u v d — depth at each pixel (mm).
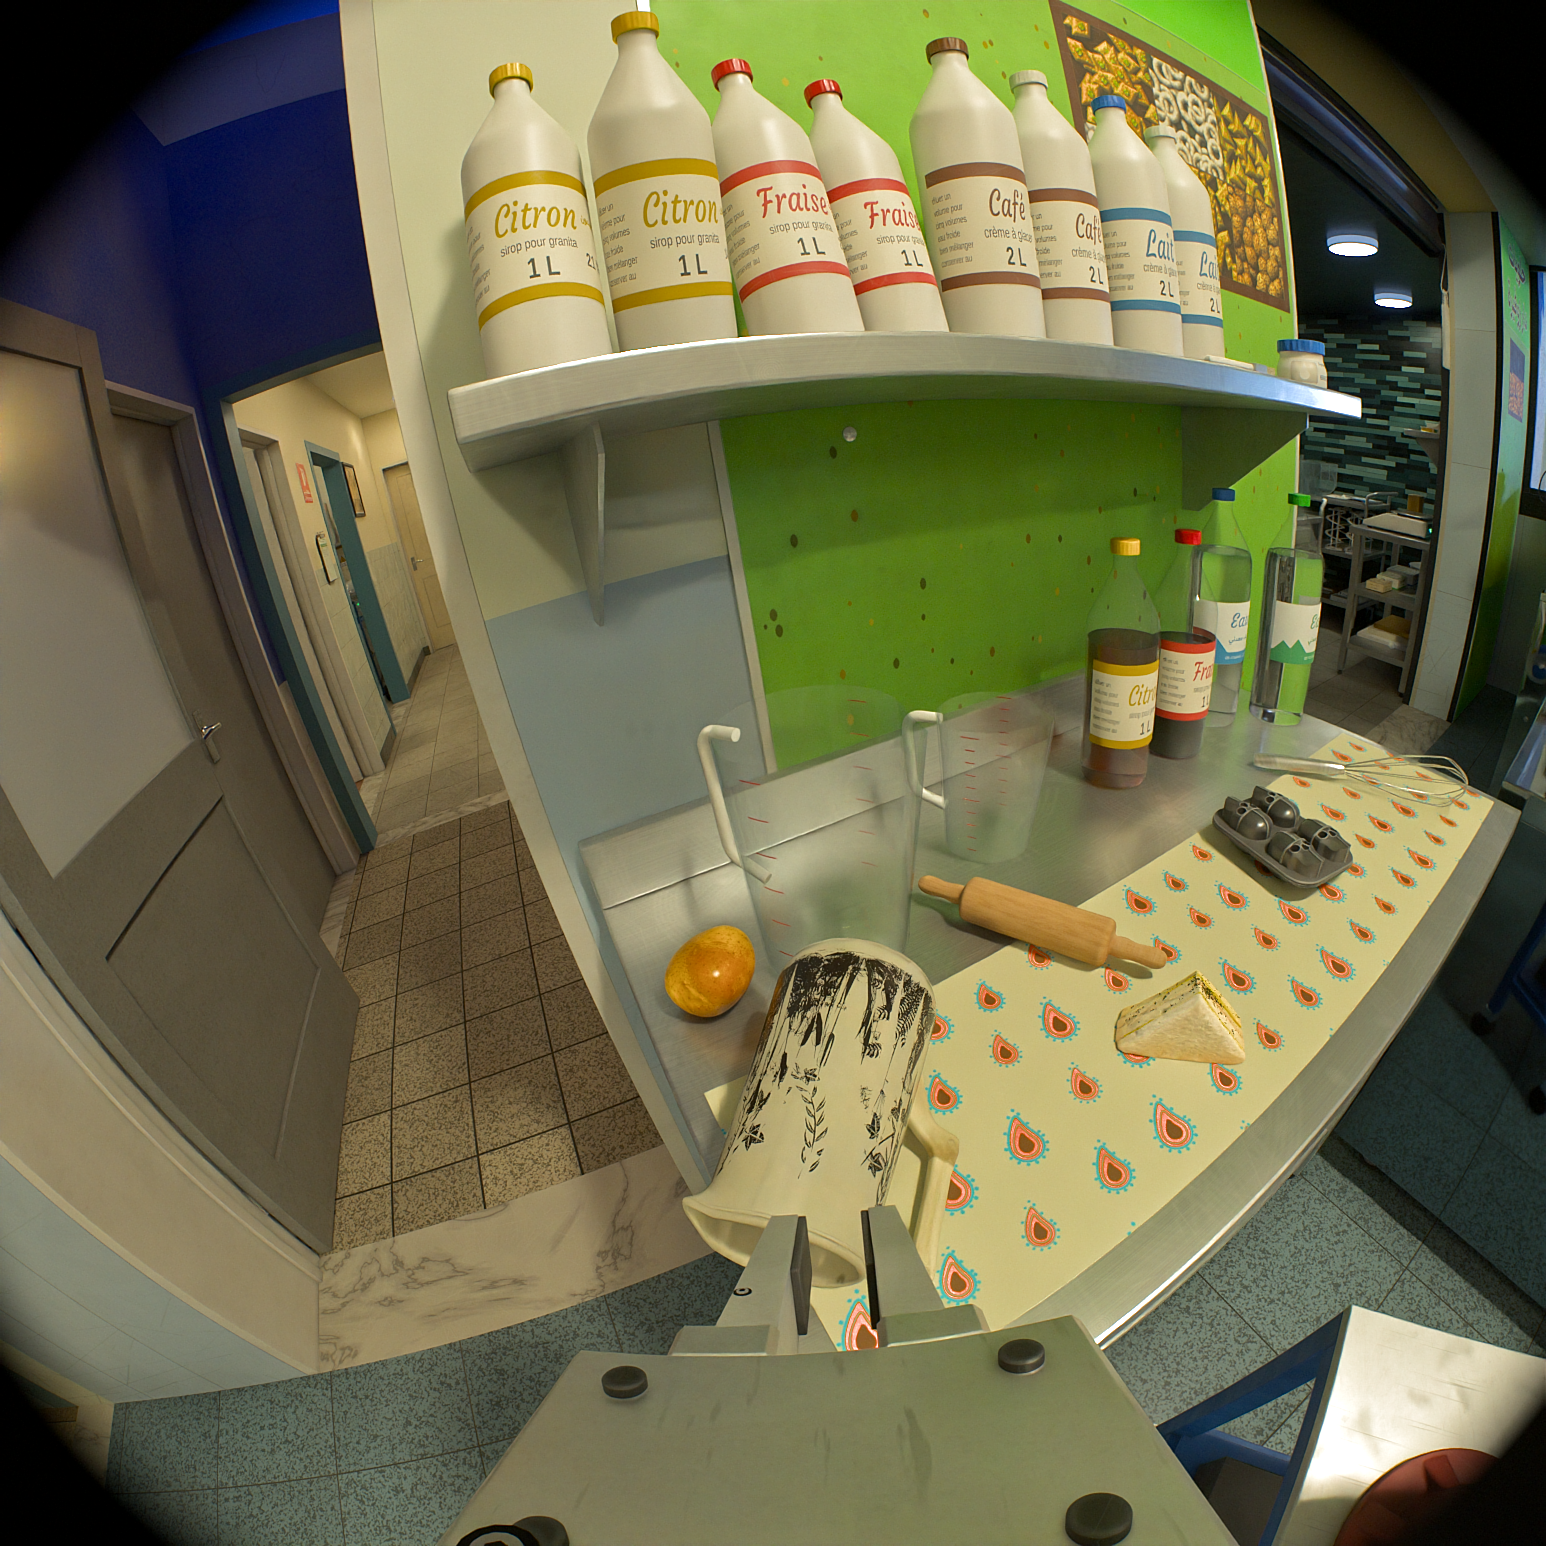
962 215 424
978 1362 64
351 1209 1218
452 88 315
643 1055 834
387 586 5242
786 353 318
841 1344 298
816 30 389
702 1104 465
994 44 443
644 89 268
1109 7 442
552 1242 1164
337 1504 621
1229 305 736
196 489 1766
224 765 1413
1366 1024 390
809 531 642
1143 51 489
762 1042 400
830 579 674
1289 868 525
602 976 756
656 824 678
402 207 355
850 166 383
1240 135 600
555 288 325
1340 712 2592
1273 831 578
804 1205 293
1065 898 599
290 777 2385
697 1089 478
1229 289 723
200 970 1084
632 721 648
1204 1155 348
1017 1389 57
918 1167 393
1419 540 2252
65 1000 677
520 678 583
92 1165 593
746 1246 346
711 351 303
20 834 625
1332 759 716
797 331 400
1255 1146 343
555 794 644
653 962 612
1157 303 516
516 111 275
